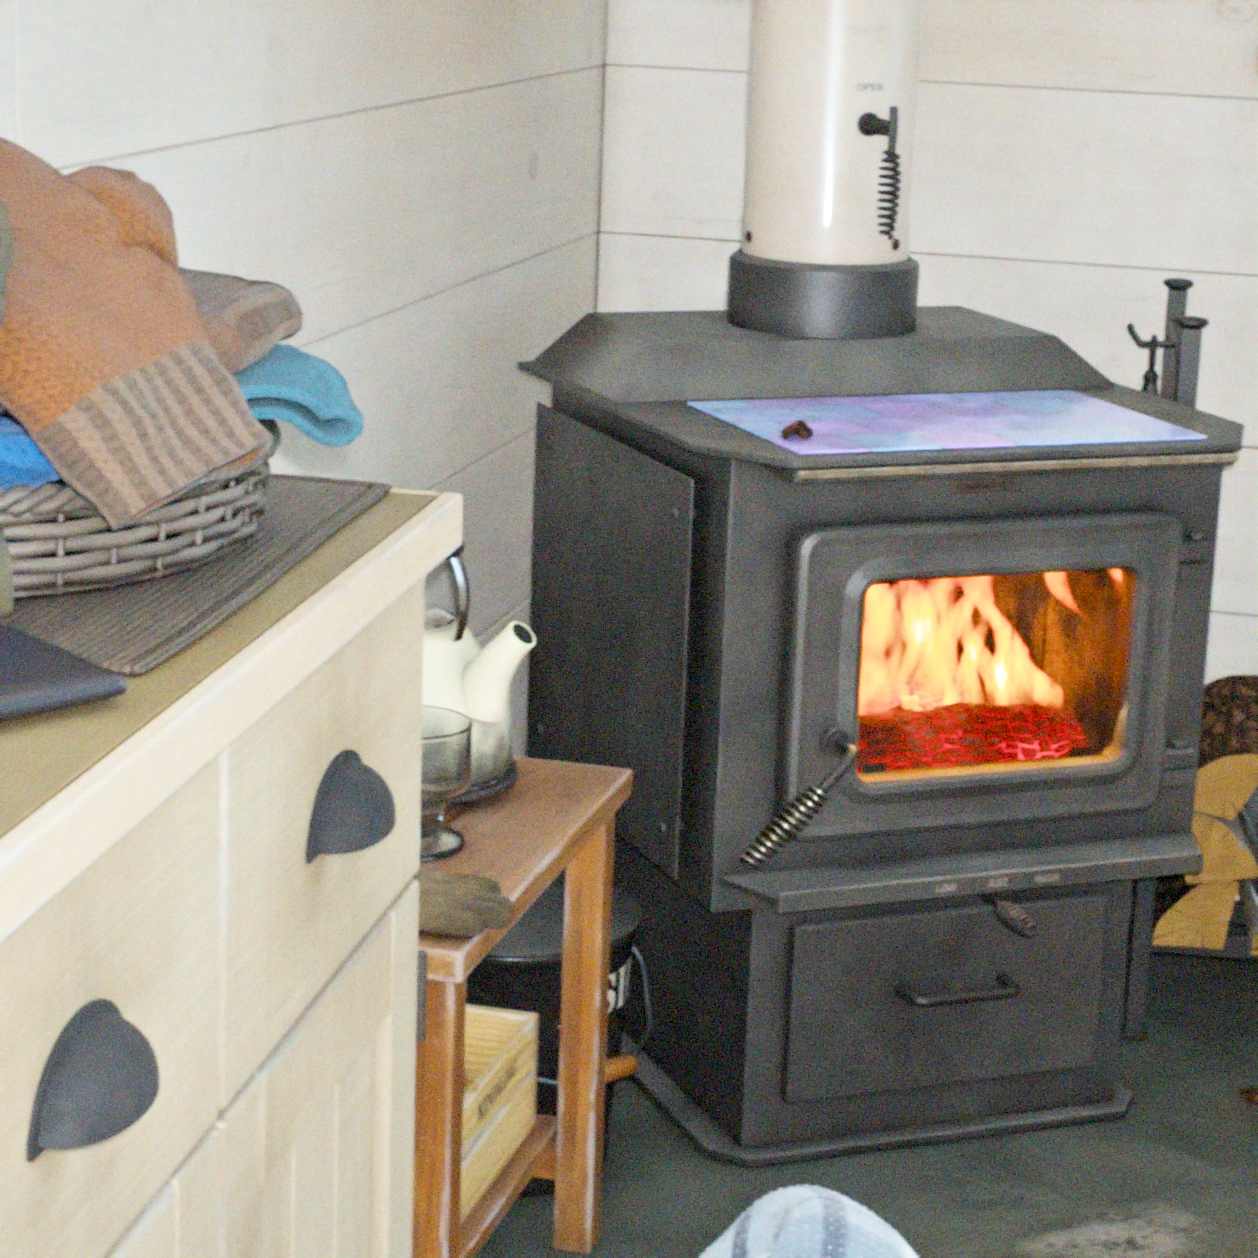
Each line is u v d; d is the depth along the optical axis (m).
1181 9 3.391
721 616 2.718
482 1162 2.504
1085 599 3.034
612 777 2.580
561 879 2.859
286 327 1.516
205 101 2.402
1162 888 3.270
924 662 3.188
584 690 3.005
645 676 2.849
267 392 1.472
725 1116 2.908
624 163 3.593
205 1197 1.318
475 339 3.176
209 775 1.276
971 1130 2.944
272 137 2.552
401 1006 1.651
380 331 2.875
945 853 2.856
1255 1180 2.878
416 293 2.968
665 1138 2.923
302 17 2.592
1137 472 2.834
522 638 2.443
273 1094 1.413
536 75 3.299
